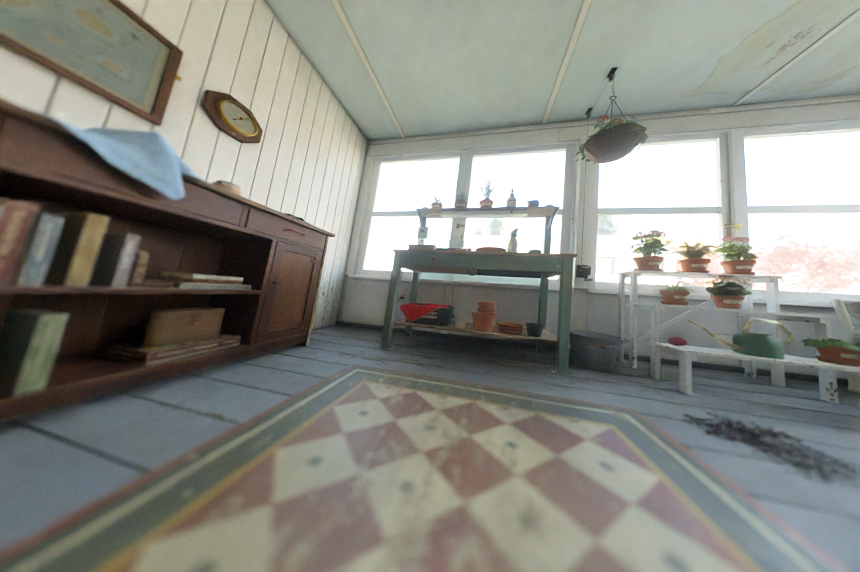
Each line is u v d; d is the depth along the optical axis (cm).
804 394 99.5
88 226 52.6
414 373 91.5
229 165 101.5
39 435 44.4
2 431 44.7
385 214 197.8
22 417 49.2
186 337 75.9
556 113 162.9
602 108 155.9
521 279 164.4
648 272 126.6
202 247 93.1
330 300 178.3
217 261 98.8
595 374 106.7
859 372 79.9
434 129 187.6
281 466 40.9
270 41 113.8
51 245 47.6
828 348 86.9
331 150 163.2
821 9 98.2
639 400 80.9
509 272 156.6
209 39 90.4
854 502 42.2
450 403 68.6
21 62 55.7
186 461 40.5
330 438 49.3
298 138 135.2
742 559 30.9
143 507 32.2
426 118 176.2
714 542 32.9
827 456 55.4
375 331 172.8
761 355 88.3
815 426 70.8
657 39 113.4
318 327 167.9
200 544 28.2
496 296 164.6
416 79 144.2
